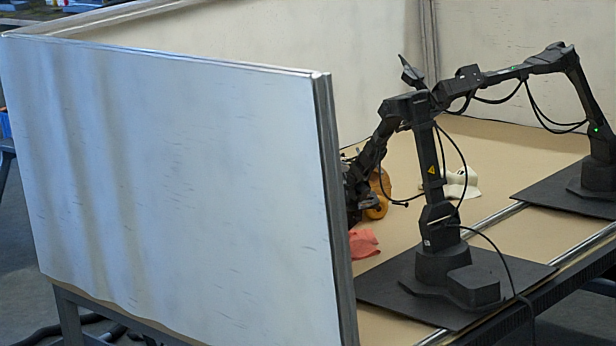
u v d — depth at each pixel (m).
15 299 4.551
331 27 3.545
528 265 2.539
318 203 1.969
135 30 3.013
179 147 2.240
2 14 6.614
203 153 2.188
